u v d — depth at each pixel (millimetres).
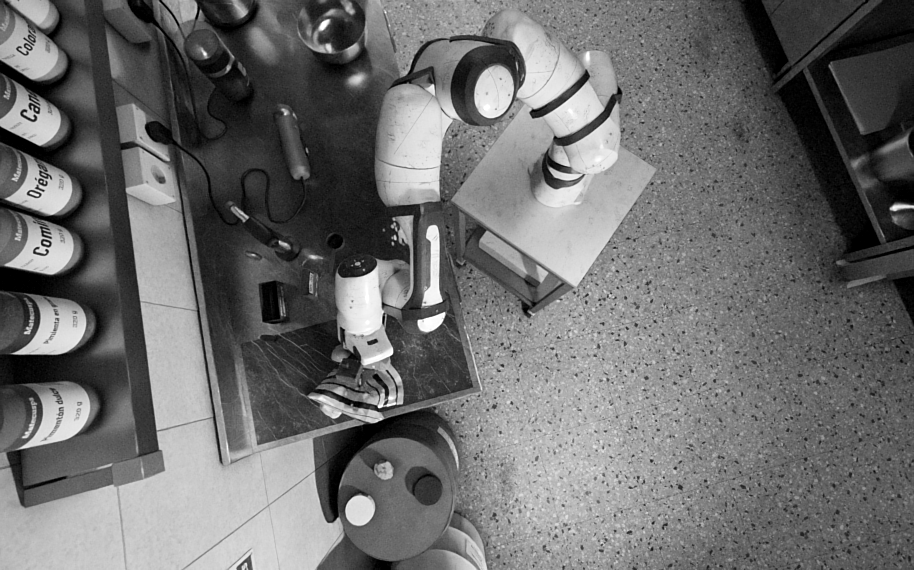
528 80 624
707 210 1927
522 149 1138
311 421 929
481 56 516
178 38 1065
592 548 1681
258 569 867
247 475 914
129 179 752
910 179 1663
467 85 523
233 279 987
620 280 1871
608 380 1795
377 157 608
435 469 1206
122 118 773
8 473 469
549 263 1083
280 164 1038
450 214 1926
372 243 1002
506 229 1099
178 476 716
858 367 1802
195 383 822
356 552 1413
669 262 1885
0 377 486
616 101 750
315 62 1087
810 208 1928
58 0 588
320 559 1147
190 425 777
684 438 1753
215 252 978
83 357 501
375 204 1019
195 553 710
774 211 1925
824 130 1995
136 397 501
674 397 1782
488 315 1845
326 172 1034
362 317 712
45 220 531
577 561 1672
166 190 810
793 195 1939
